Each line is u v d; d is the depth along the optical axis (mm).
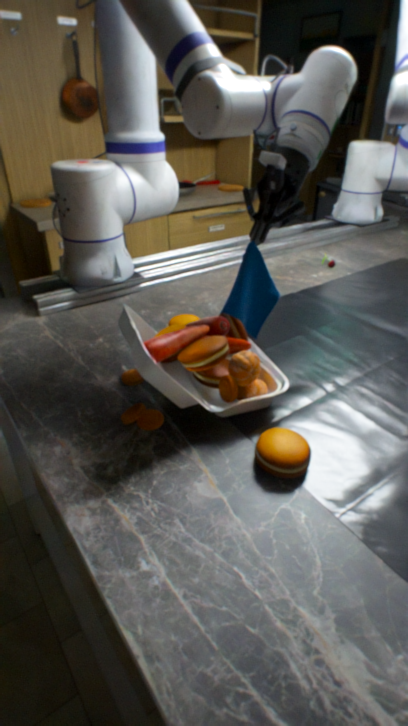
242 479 594
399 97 951
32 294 1127
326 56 742
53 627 1267
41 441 658
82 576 1404
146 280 1180
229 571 477
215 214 2291
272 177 740
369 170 1585
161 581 467
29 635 1248
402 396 763
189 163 2582
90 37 1992
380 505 554
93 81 2080
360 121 4820
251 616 435
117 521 533
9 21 1795
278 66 5764
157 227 2162
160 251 2235
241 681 386
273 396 690
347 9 4780
